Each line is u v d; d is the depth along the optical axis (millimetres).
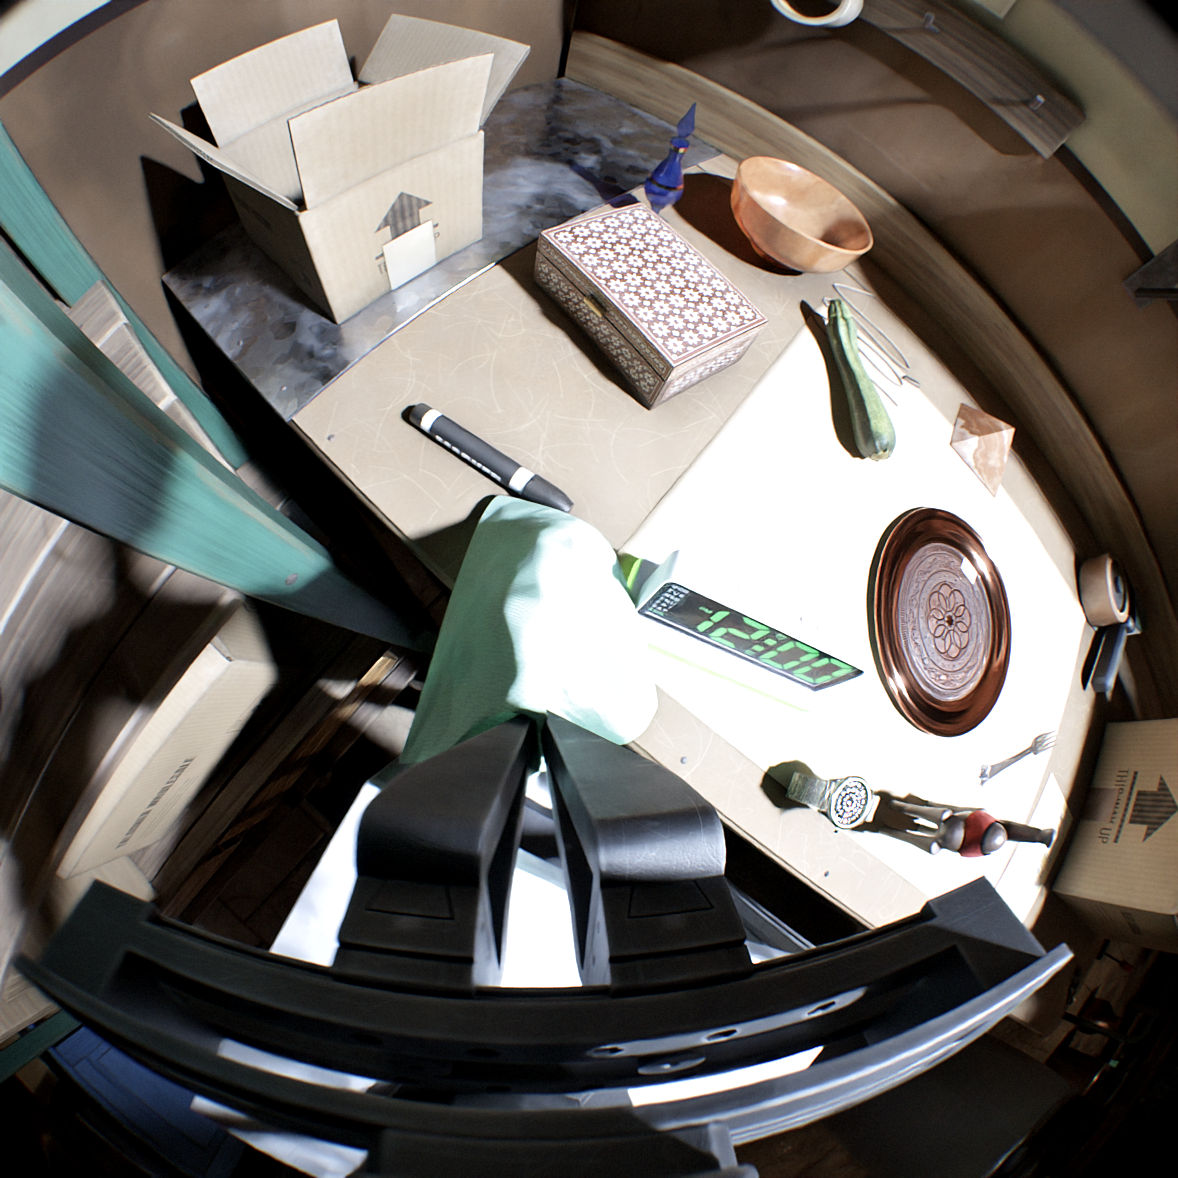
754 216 365
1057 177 219
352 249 287
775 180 405
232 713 455
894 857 312
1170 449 287
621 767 88
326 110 165
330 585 327
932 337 464
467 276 372
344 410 329
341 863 261
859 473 386
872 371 422
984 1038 505
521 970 260
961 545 389
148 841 447
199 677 363
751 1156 799
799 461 377
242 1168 359
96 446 96
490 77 238
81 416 85
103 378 89
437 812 66
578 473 344
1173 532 331
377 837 60
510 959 261
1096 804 336
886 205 402
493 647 158
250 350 329
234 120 230
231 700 432
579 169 433
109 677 198
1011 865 324
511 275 379
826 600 351
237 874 902
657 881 61
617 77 462
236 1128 157
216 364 511
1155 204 135
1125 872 232
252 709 501
